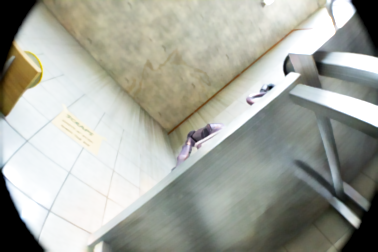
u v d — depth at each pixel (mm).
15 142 386
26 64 369
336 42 349
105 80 1436
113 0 1426
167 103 1917
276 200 478
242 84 1792
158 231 400
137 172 852
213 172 373
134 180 779
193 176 362
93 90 1080
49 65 792
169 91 1873
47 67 764
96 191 539
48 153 470
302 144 417
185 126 1913
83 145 639
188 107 2000
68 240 345
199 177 368
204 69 1883
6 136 366
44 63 760
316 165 470
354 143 519
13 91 380
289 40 1839
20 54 356
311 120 395
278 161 415
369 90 446
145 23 1571
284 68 473
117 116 1132
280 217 524
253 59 1986
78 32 1445
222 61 1901
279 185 454
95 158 652
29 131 454
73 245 346
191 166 351
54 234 325
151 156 1147
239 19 1774
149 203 360
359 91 432
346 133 482
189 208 396
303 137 409
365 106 215
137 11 1514
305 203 537
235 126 352
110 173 668
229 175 388
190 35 1716
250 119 346
